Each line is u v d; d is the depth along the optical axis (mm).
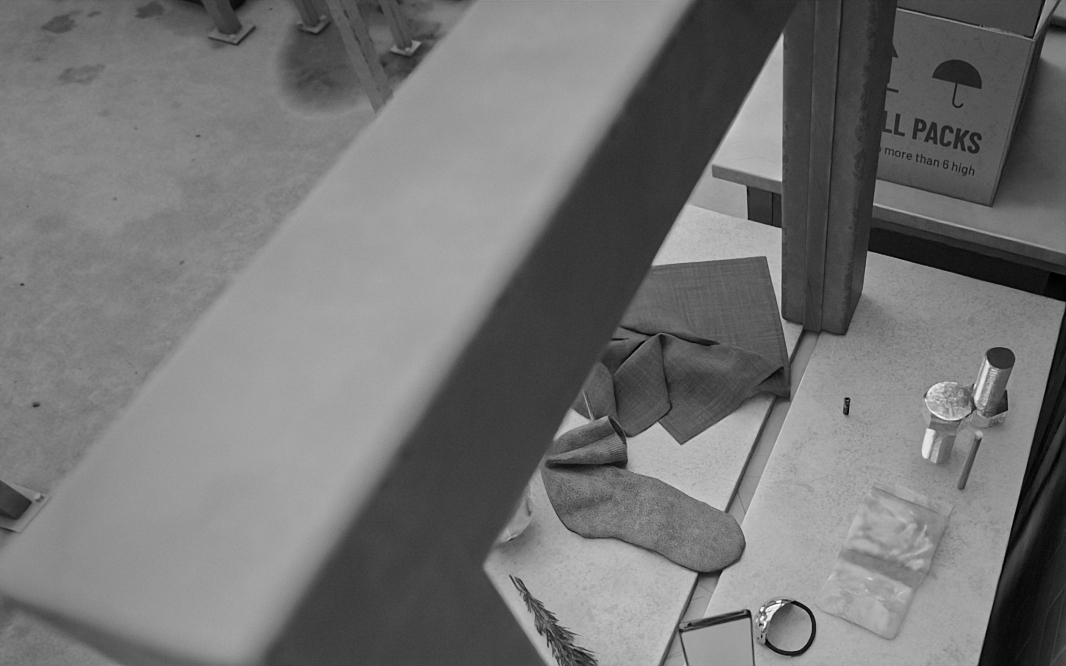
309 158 2332
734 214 2303
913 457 989
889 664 873
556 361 343
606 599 893
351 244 293
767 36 472
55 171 2270
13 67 2448
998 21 922
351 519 250
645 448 979
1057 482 1408
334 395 264
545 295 319
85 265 2129
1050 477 1514
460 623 329
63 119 2360
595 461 934
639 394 1005
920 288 1108
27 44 2495
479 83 333
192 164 2303
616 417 978
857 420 1009
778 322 1070
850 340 1064
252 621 231
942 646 885
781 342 1056
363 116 2417
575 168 318
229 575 236
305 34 2569
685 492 955
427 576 297
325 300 281
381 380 268
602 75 338
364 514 254
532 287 309
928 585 916
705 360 1007
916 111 1040
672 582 905
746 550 926
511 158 315
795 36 756
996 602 1773
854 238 931
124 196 2239
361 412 262
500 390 308
